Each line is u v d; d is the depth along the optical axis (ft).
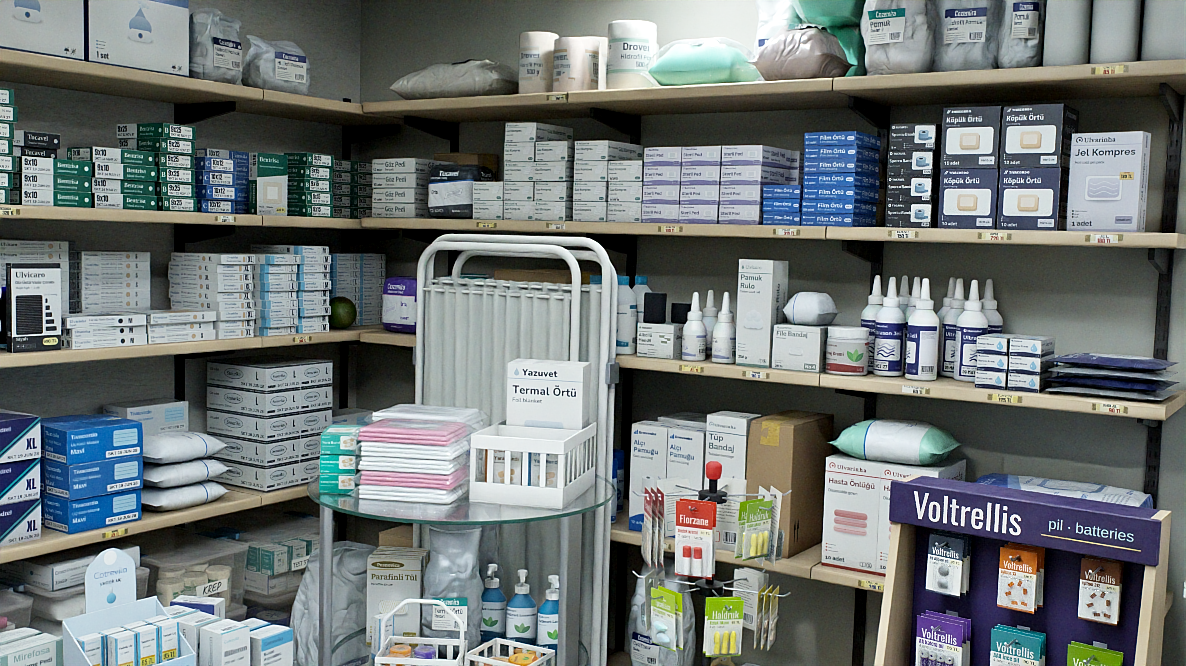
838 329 8.624
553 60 9.969
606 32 10.826
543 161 10.026
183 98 10.122
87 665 6.891
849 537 8.723
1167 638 8.515
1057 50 7.729
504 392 9.768
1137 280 8.496
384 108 10.863
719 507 8.258
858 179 8.603
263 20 11.396
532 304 9.588
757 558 7.982
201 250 10.976
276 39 11.545
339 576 9.516
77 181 8.704
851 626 9.833
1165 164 8.356
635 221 9.590
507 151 10.234
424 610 8.456
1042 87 8.045
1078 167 7.778
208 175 9.731
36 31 8.377
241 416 10.576
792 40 8.764
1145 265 8.462
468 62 10.640
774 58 8.831
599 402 9.357
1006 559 6.705
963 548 6.932
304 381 10.755
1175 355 8.387
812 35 8.682
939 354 9.003
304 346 12.129
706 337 9.882
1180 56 7.378
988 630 6.981
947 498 6.784
